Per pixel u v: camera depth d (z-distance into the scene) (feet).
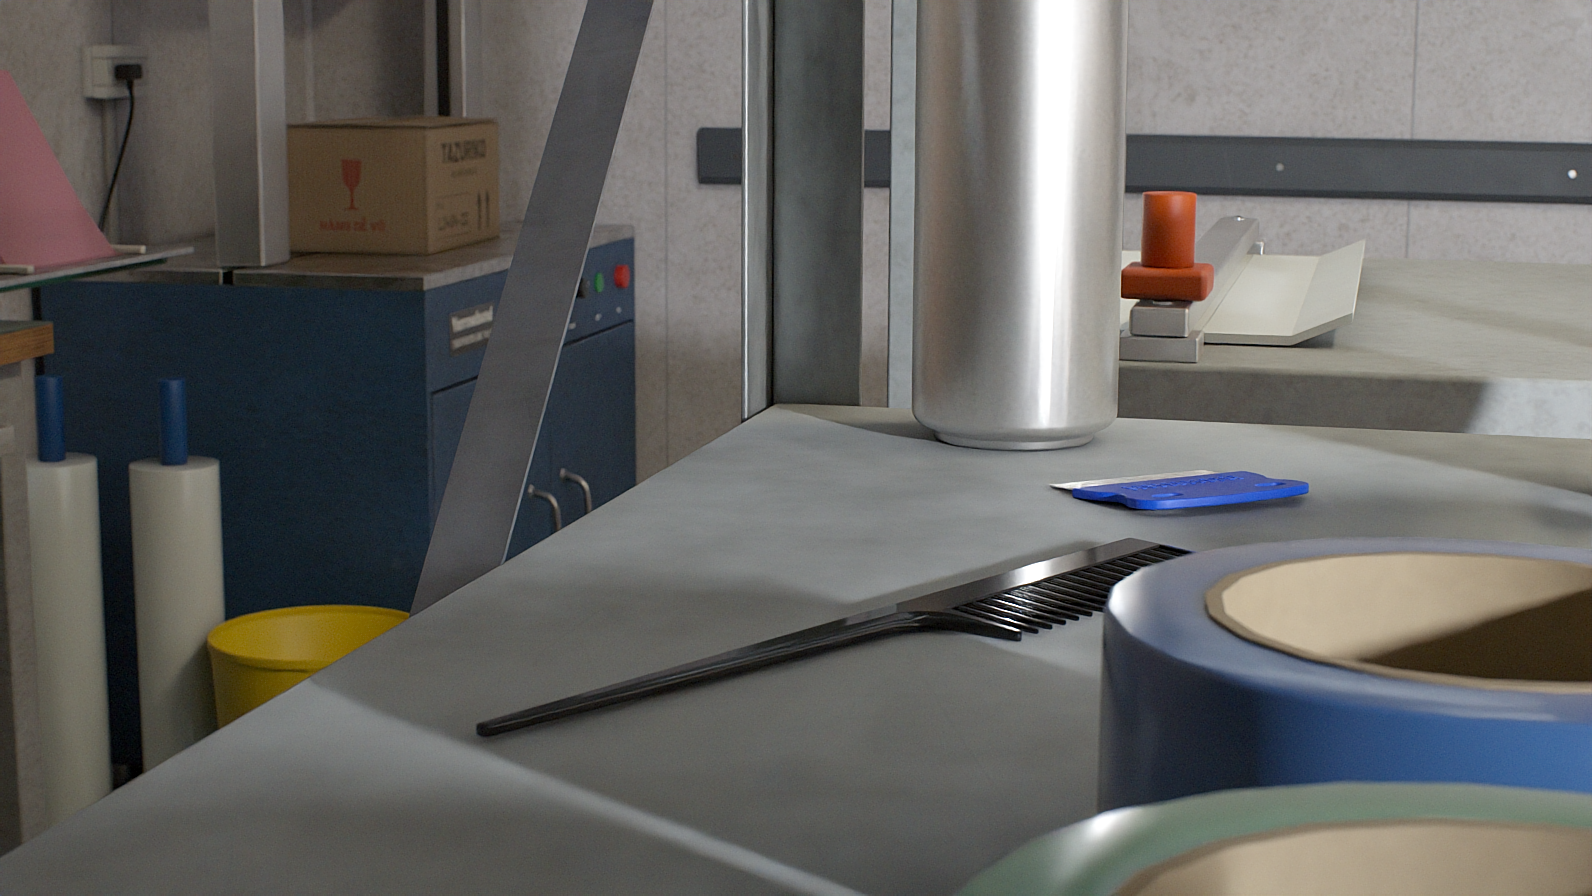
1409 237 11.447
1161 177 11.638
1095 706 1.506
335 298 9.813
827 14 2.666
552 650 1.639
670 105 12.280
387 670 1.585
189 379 10.050
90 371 10.165
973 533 2.030
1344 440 2.505
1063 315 2.383
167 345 10.049
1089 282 2.392
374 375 9.827
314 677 1.567
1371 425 3.032
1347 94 11.408
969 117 2.359
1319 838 0.796
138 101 11.044
